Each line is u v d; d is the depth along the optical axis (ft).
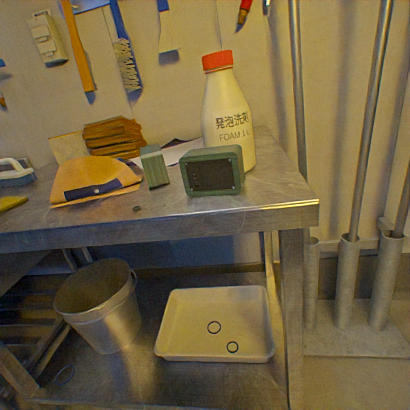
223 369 2.564
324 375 2.919
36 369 3.729
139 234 1.304
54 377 2.854
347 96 2.626
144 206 1.390
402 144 2.771
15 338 3.638
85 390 2.651
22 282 4.783
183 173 1.329
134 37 2.640
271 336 2.563
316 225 1.139
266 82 2.667
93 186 1.663
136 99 2.933
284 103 2.738
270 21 2.421
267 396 2.277
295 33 1.946
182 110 2.921
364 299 3.671
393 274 2.796
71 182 1.651
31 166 3.535
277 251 3.671
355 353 3.033
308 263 2.891
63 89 2.995
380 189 3.037
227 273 3.967
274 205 1.121
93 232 1.341
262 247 3.674
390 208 3.132
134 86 2.706
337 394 2.734
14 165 2.451
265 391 2.316
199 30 2.532
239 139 1.457
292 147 2.947
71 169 1.650
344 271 2.890
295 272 1.416
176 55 2.664
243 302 3.282
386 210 3.151
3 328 4.634
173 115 2.962
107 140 2.602
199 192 1.354
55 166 3.138
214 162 1.242
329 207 3.237
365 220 3.253
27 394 2.659
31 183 2.503
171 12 2.495
